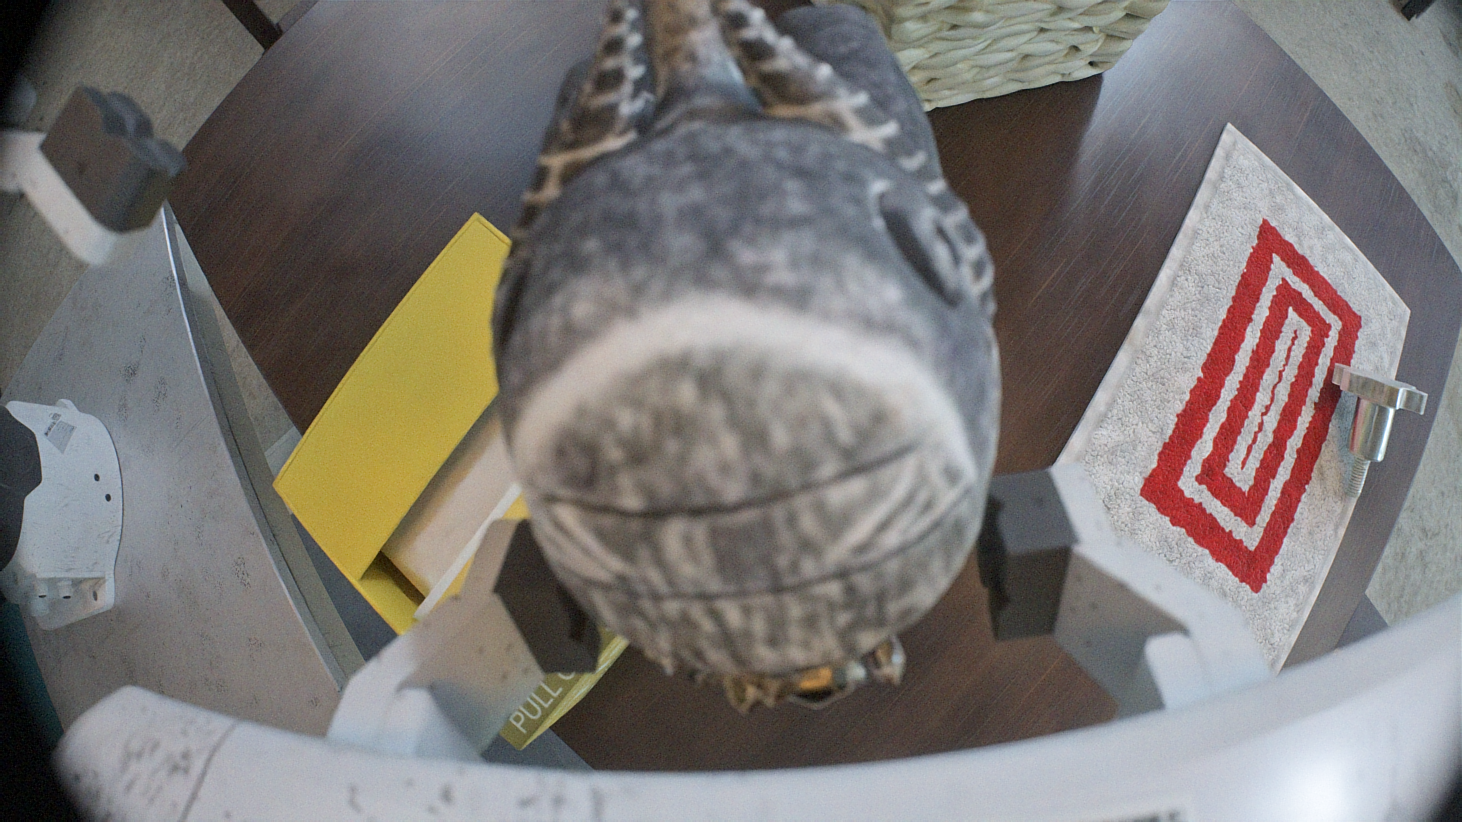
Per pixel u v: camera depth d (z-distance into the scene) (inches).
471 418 8.50
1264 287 11.99
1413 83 47.30
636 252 2.31
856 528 2.34
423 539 8.98
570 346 2.31
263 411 42.19
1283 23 47.85
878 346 2.24
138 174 2.19
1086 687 10.84
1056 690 10.86
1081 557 3.19
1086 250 12.32
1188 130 12.84
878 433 2.24
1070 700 10.81
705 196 2.38
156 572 14.74
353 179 12.88
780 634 2.58
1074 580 3.29
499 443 9.21
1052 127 12.82
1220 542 11.08
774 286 2.23
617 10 2.65
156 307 16.26
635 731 10.87
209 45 49.33
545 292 2.42
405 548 8.95
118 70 50.09
